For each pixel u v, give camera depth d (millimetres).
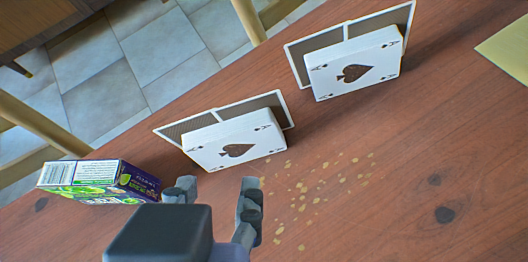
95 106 1527
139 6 1757
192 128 333
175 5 1691
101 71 1617
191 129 334
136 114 1448
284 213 343
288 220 339
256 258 331
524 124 324
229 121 331
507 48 358
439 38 386
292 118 388
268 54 438
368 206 326
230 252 156
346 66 345
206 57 1491
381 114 363
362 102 375
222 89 432
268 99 315
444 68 368
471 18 386
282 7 668
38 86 1678
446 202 311
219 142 331
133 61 1593
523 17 370
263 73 427
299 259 321
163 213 147
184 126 325
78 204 410
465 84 355
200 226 139
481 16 384
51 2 1458
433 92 360
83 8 1533
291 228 335
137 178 352
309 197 344
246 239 192
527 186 302
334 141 363
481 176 314
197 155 344
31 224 415
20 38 1503
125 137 437
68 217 406
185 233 133
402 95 367
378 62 350
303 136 375
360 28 326
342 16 434
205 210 149
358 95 380
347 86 375
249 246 191
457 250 293
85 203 398
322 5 451
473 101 345
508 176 309
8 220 425
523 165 310
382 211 321
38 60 1764
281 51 435
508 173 310
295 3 680
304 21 446
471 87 352
